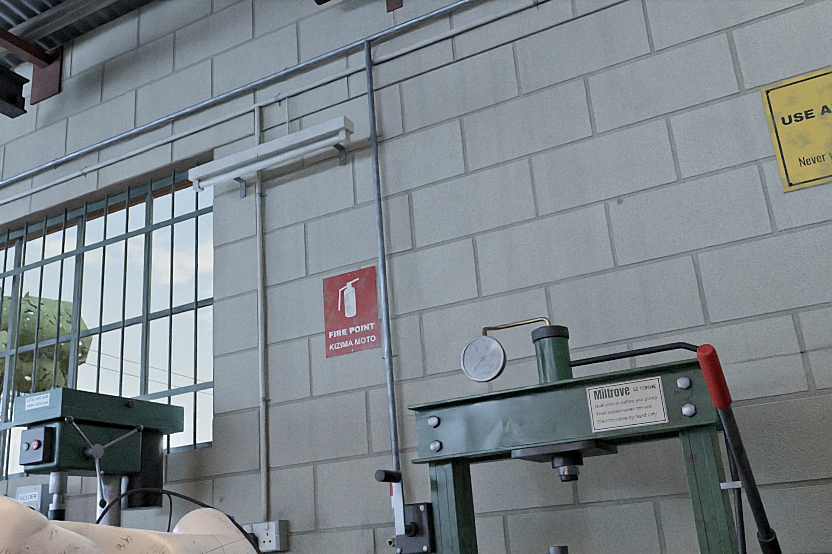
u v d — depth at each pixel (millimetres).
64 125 3490
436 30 2674
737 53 2179
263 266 2769
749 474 1344
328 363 2546
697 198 2132
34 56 3558
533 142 2400
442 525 1800
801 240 1987
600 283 2197
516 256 2335
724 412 1274
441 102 2592
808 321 1934
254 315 2734
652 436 1735
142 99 3288
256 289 2760
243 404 2662
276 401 2603
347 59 2829
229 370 2725
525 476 2162
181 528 1139
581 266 2236
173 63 3259
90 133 3390
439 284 2430
